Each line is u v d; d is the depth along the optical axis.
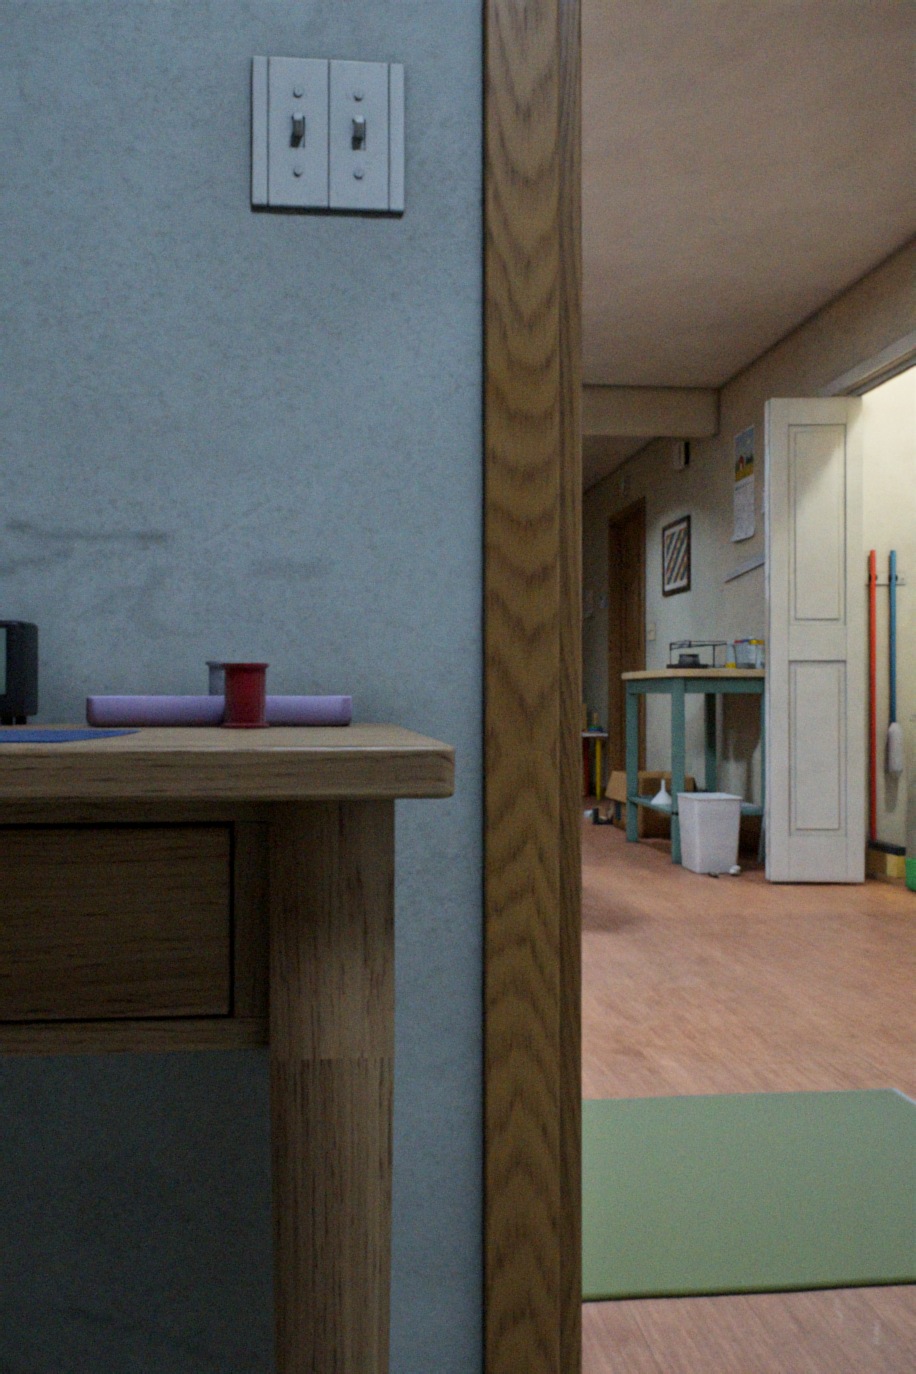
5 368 0.913
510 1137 0.938
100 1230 0.916
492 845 0.938
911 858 5.270
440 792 0.495
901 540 5.276
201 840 0.521
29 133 0.916
